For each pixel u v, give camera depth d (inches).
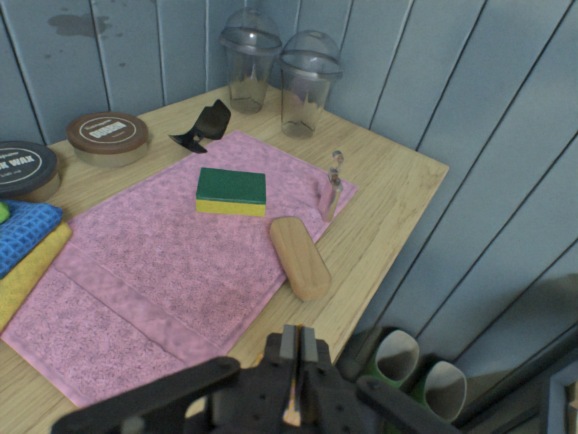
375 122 25.40
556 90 18.86
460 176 23.91
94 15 16.91
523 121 20.37
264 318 12.69
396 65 22.73
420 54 21.65
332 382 4.85
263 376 4.75
